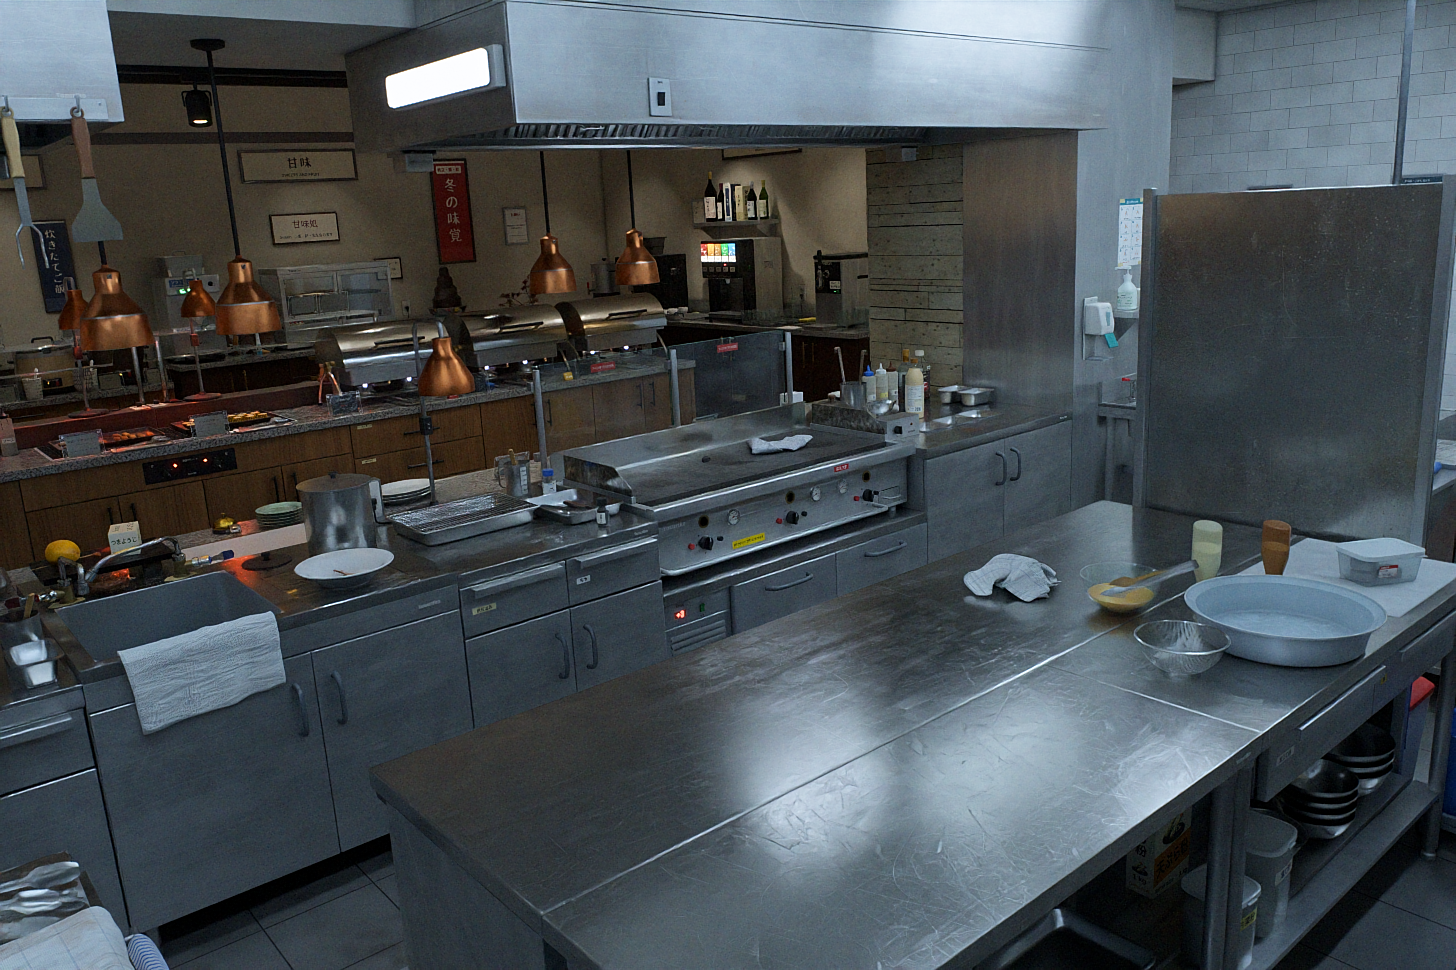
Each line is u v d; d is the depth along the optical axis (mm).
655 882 1610
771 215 8649
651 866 1650
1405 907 2695
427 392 3433
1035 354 5004
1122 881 2538
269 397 5765
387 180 8990
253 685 2743
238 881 2798
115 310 2957
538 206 9907
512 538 3397
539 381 3971
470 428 5927
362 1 2969
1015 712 2077
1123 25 4734
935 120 3759
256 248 8415
